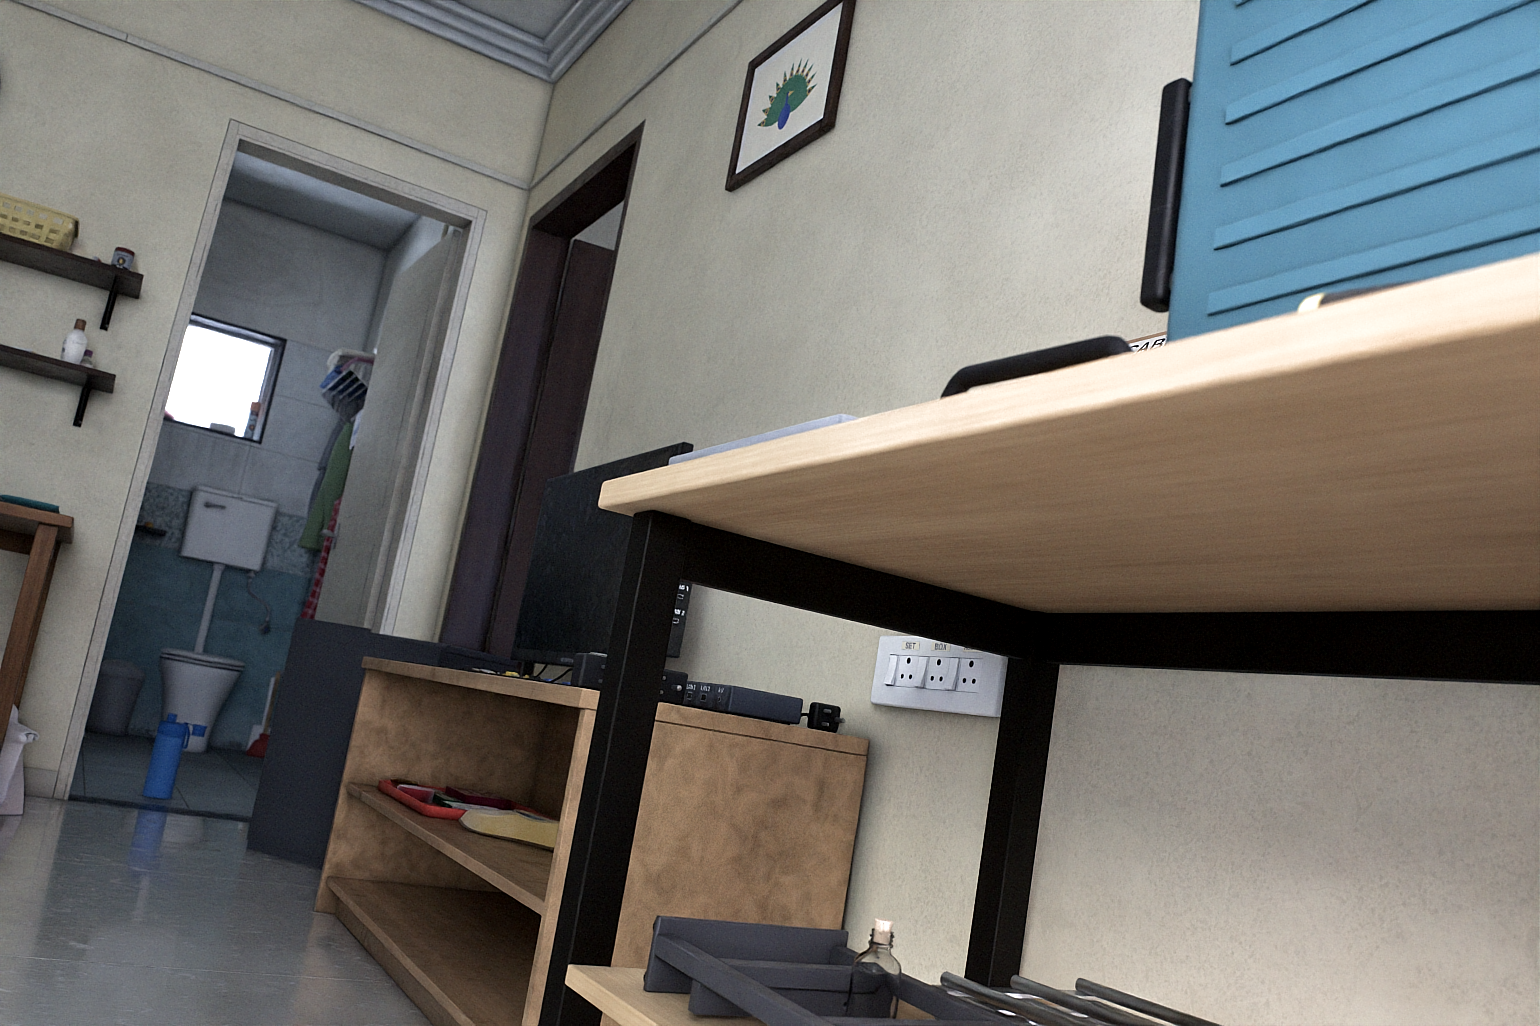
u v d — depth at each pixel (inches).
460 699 106.91
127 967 72.69
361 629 125.17
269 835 123.62
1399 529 29.59
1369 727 43.28
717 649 87.79
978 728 61.60
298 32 151.81
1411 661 39.27
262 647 241.19
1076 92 66.79
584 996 40.50
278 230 248.30
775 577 48.22
